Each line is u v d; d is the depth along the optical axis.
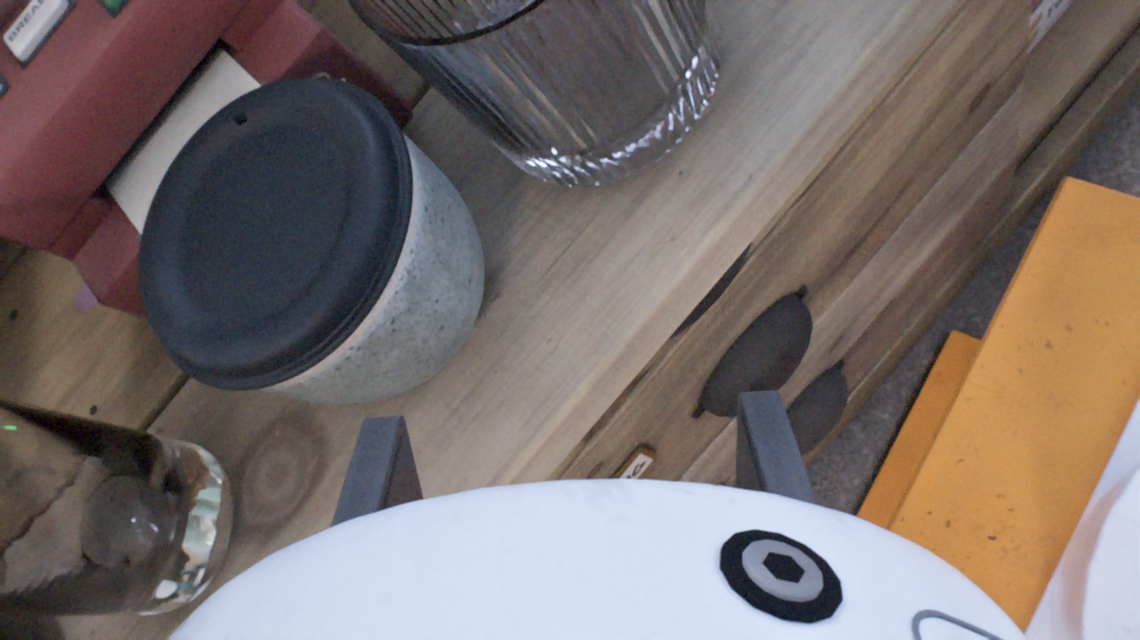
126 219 0.277
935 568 0.061
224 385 0.223
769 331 0.515
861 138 0.465
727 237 0.264
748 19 0.277
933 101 0.503
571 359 0.266
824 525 0.060
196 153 0.245
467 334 0.264
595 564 0.053
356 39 0.350
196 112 0.277
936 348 0.836
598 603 0.050
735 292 0.476
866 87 0.266
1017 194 0.785
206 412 0.322
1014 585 0.255
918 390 0.831
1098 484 0.251
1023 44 0.548
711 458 0.627
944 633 0.053
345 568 0.057
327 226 0.220
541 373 0.269
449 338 0.251
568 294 0.274
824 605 0.051
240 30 0.274
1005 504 0.263
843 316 0.636
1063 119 0.788
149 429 0.332
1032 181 0.783
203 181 0.245
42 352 0.373
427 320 0.236
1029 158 0.790
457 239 0.243
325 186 0.225
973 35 0.484
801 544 0.056
